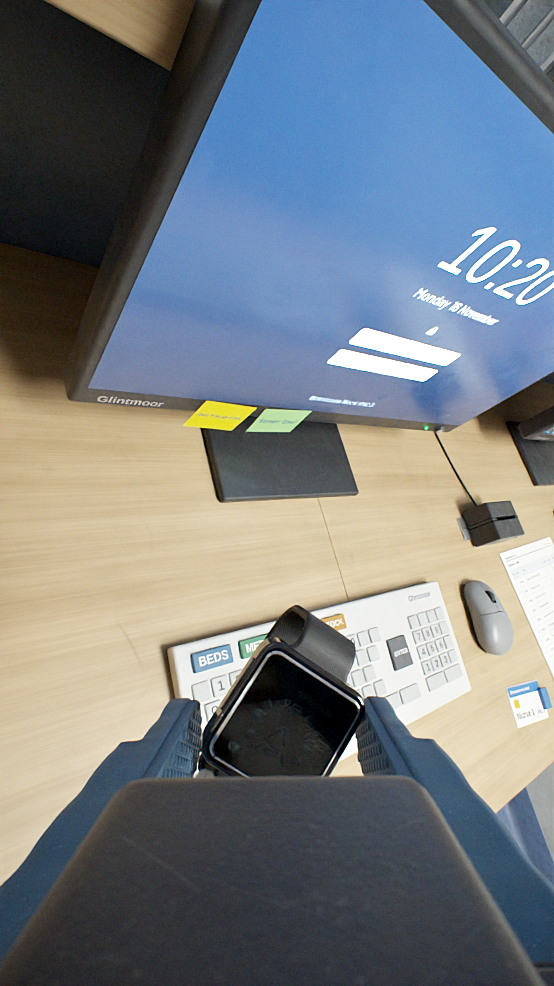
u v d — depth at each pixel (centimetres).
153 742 12.9
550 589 85.7
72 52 36.3
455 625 66.7
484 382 56.5
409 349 44.3
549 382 131.3
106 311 30.0
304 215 26.7
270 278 30.7
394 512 69.1
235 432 56.0
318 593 54.9
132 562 43.8
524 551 85.8
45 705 35.6
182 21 19.6
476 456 90.3
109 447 47.1
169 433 52.0
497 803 57.8
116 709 38.2
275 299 32.8
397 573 64.1
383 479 70.7
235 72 19.2
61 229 49.9
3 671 35.0
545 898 7.2
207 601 46.6
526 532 89.5
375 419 58.9
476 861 8.0
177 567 46.2
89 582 40.9
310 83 20.3
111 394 38.7
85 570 41.2
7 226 48.1
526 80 22.7
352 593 58.0
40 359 46.7
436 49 20.3
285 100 20.7
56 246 51.7
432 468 79.7
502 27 21.5
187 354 36.1
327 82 20.4
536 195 29.9
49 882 7.6
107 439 47.4
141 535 45.4
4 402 43.0
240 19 17.6
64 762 34.9
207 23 18.2
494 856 8.2
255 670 14.9
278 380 43.4
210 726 14.8
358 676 51.2
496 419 102.1
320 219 27.3
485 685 65.3
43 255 51.8
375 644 54.6
